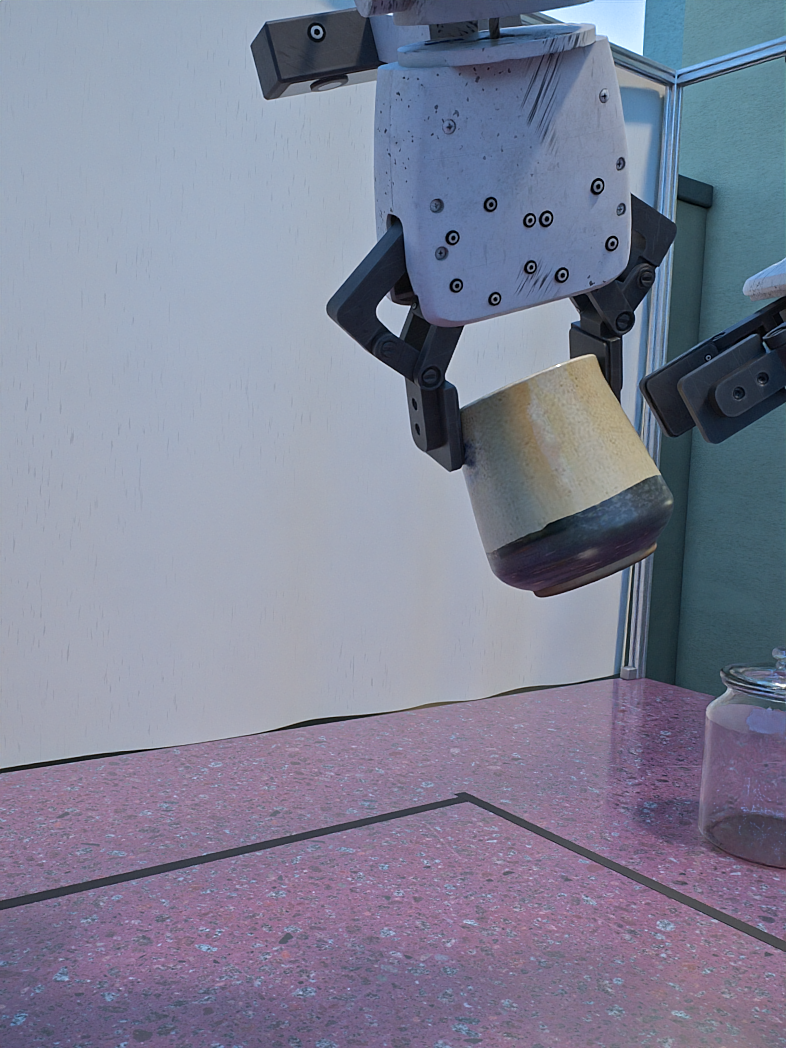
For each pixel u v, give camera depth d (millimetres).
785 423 2172
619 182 400
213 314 1087
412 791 990
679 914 747
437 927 710
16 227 954
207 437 1094
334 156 1165
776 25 2175
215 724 1125
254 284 1110
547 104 369
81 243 998
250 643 1144
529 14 1287
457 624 1346
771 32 2185
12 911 702
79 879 758
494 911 739
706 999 630
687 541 2375
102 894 735
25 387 975
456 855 838
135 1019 579
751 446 2238
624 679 1531
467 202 375
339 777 1021
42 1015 578
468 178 371
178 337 1068
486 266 390
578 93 374
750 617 2244
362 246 1209
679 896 777
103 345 1025
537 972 654
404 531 1272
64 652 1028
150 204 1040
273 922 706
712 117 2307
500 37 383
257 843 843
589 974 655
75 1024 571
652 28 2437
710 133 2312
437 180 368
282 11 1102
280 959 656
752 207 2229
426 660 1322
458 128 362
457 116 360
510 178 376
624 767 1097
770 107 2190
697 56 2336
